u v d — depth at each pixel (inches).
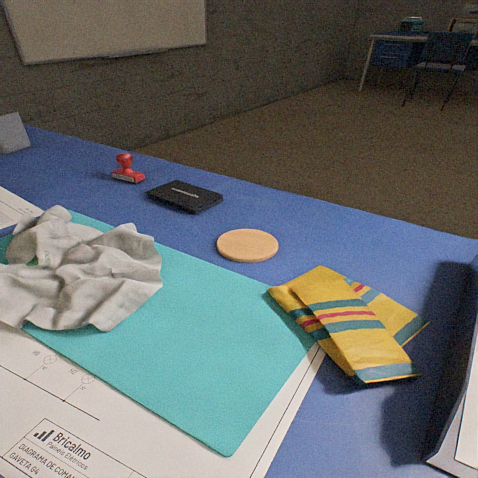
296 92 175.18
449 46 139.45
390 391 13.98
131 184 28.99
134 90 99.62
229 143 115.36
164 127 115.04
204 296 18.04
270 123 134.70
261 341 15.73
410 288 19.03
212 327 16.35
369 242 22.60
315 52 172.47
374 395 13.83
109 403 13.37
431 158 107.26
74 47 81.03
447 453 11.96
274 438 12.40
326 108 154.80
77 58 82.47
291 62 159.07
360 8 187.36
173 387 13.80
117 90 95.34
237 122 135.07
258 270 20.08
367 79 205.94
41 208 25.49
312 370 14.71
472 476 11.39
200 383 13.96
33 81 77.81
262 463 11.73
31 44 73.89
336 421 12.95
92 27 82.24
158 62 101.87
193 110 122.32
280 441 12.32
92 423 12.73
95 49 85.10
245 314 17.05
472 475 11.42
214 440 12.17
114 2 83.72
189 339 15.75
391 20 183.79
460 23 157.68
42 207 25.62
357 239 22.86
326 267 20.41
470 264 20.68
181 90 113.76
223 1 111.14
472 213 79.61
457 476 11.39
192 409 13.08
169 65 105.48
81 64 84.52
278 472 11.52
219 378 14.16
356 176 95.34
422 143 118.52
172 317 16.82
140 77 99.29
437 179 94.60
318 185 90.31
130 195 27.39
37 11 72.12
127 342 15.56
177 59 106.87
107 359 14.81
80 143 36.83
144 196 27.29
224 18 114.70
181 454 11.92
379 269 20.34
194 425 12.59
